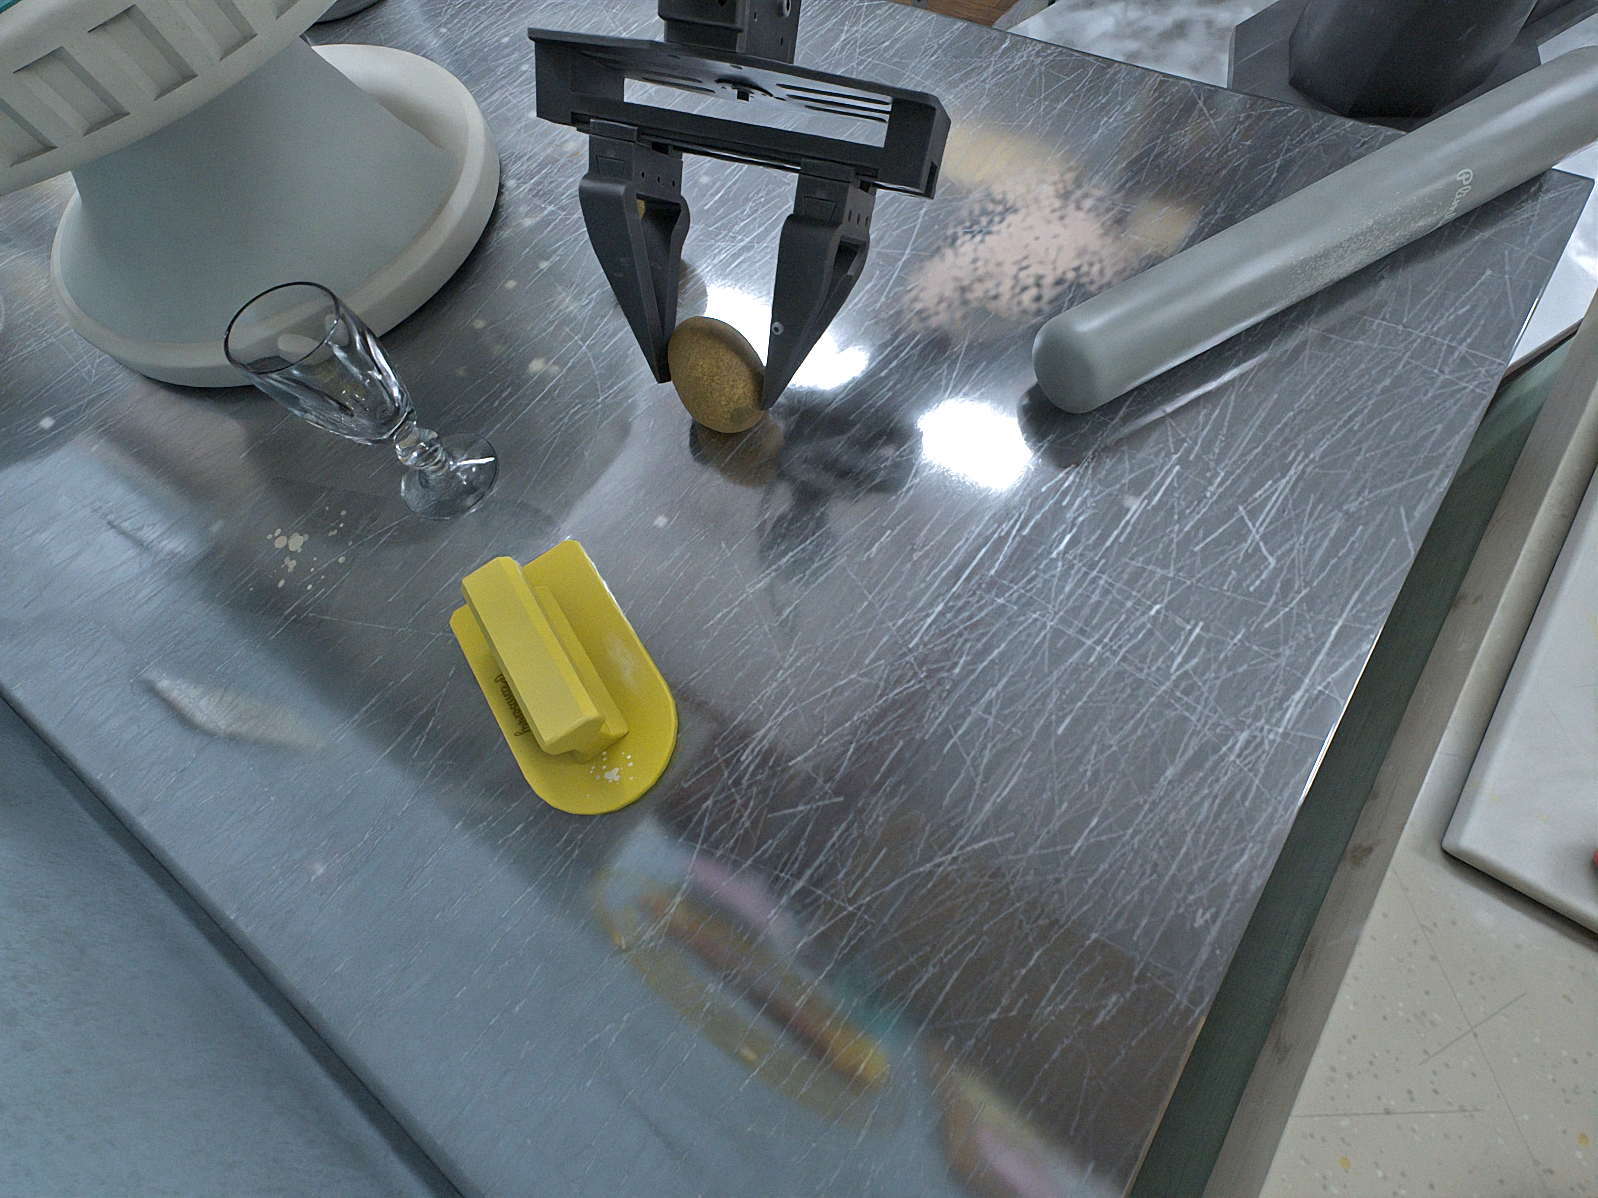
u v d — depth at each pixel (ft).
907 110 0.701
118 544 1.092
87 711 0.987
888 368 1.041
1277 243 0.874
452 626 0.949
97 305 1.160
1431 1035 0.793
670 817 0.836
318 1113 0.806
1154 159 1.133
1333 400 0.935
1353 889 0.895
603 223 0.831
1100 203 1.112
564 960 0.791
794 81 0.701
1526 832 0.820
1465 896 0.837
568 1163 0.720
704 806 0.836
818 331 0.912
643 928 0.794
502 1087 0.752
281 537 1.059
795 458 1.001
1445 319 0.960
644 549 0.976
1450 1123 0.765
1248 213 1.069
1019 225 1.113
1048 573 0.893
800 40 1.357
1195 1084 1.026
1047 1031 0.711
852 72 1.304
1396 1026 0.799
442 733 0.911
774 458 1.006
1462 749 0.895
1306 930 0.984
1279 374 0.959
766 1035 0.740
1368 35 1.501
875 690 0.864
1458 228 1.011
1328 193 0.891
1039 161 1.162
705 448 1.027
